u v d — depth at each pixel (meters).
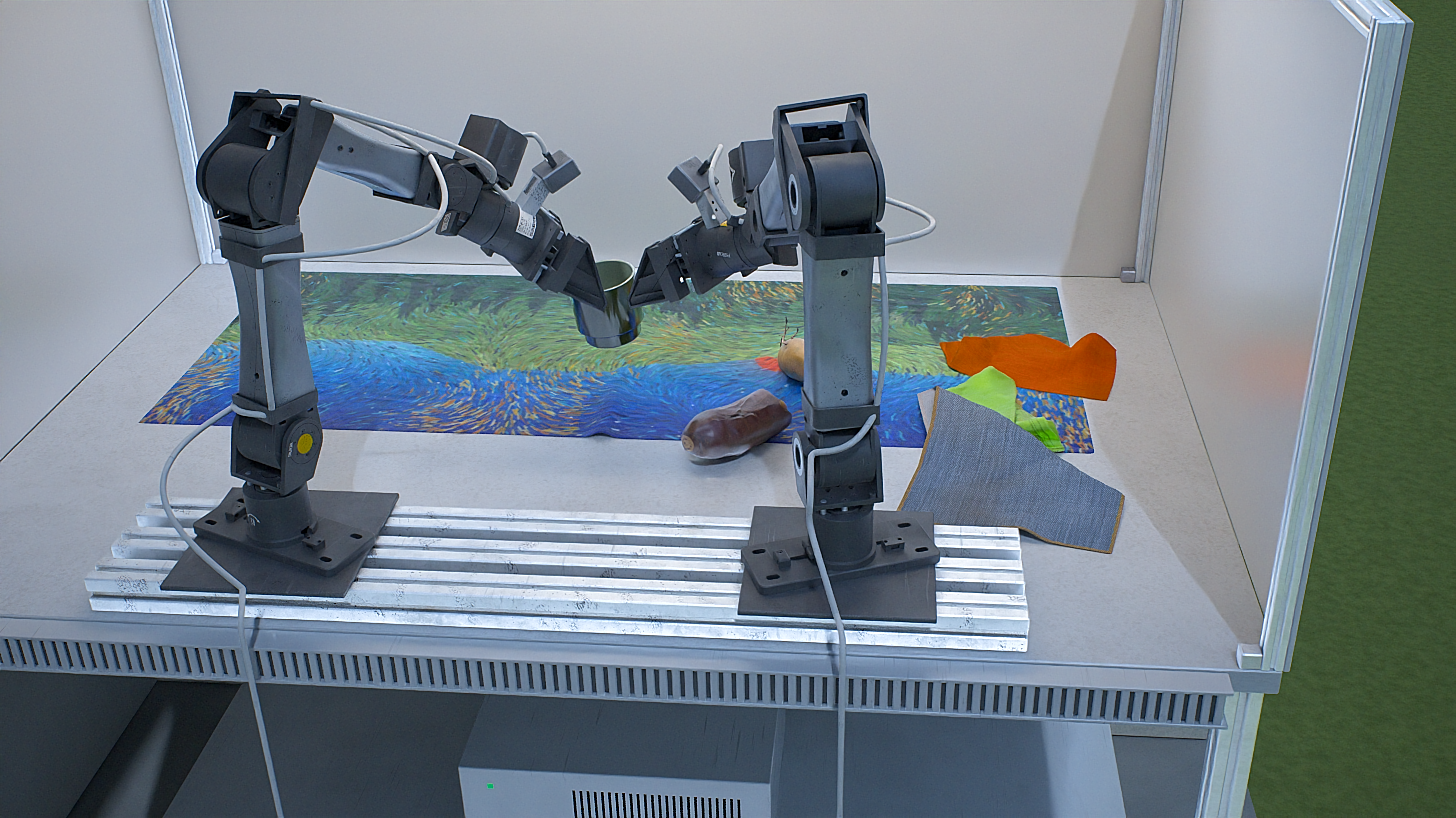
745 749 2.143
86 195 2.025
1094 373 1.972
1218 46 1.802
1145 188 2.162
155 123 2.211
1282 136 1.498
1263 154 1.572
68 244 1.984
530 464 1.809
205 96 2.257
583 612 1.513
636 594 1.503
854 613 1.458
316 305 2.221
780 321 2.138
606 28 2.147
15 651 1.548
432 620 1.528
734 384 1.974
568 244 1.745
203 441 1.875
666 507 1.718
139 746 2.769
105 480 1.798
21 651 1.551
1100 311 2.145
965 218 2.227
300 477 1.542
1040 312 2.145
